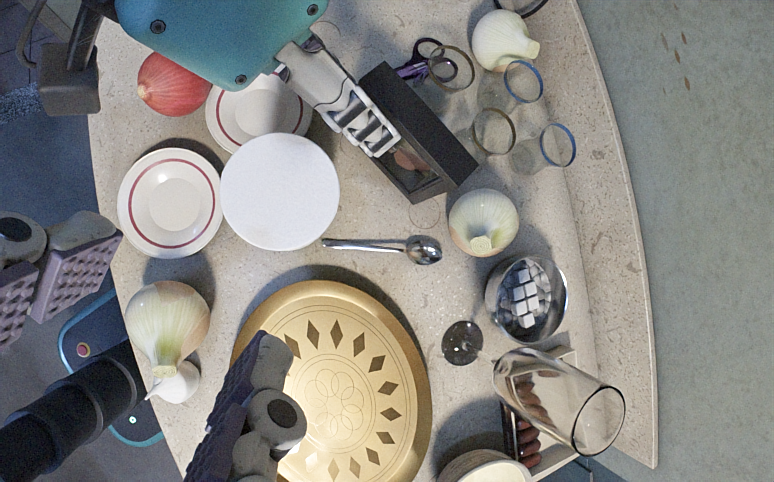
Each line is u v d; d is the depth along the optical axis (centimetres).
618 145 35.4
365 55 37.7
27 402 88.9
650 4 26.9
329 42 36.6
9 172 90.4
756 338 24.2
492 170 41.7
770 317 22.8
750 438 24.7
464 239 34.4
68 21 64.9
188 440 30.9
